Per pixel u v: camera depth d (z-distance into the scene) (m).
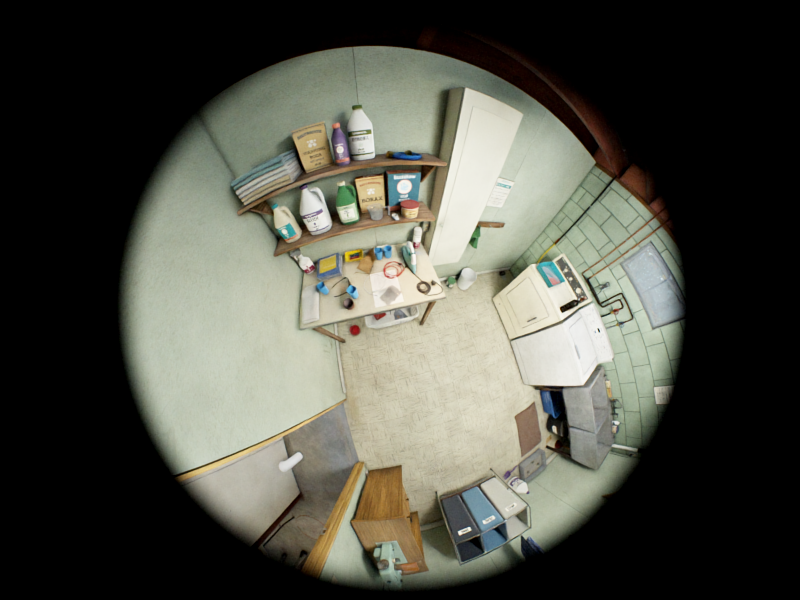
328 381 1.173
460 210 0.859
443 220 0.930
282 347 0.710
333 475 0.973
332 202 0.738
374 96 0.259
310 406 0.776
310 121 0.285
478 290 2.069
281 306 0.785
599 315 0.754
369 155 0.464
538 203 0.944
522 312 1.424
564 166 0.504
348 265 1.139
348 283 1.066
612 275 0.599
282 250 0.689
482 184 0.669
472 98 0.222
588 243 0.798
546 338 1.110
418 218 0.793
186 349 0.161
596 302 0.836
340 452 1.132
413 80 0.204
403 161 0.458
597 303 0.824
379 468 1.073
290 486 0.712
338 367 1.508
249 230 0.503
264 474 0.562
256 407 0.376
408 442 1.235
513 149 0.505
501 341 1.740
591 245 0.768
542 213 1.073
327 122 0.319
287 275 0.901
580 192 0.653
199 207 0.183
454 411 1.389
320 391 0.979
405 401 1.447
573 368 0.767
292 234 0.667
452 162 0.538
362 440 1.226
